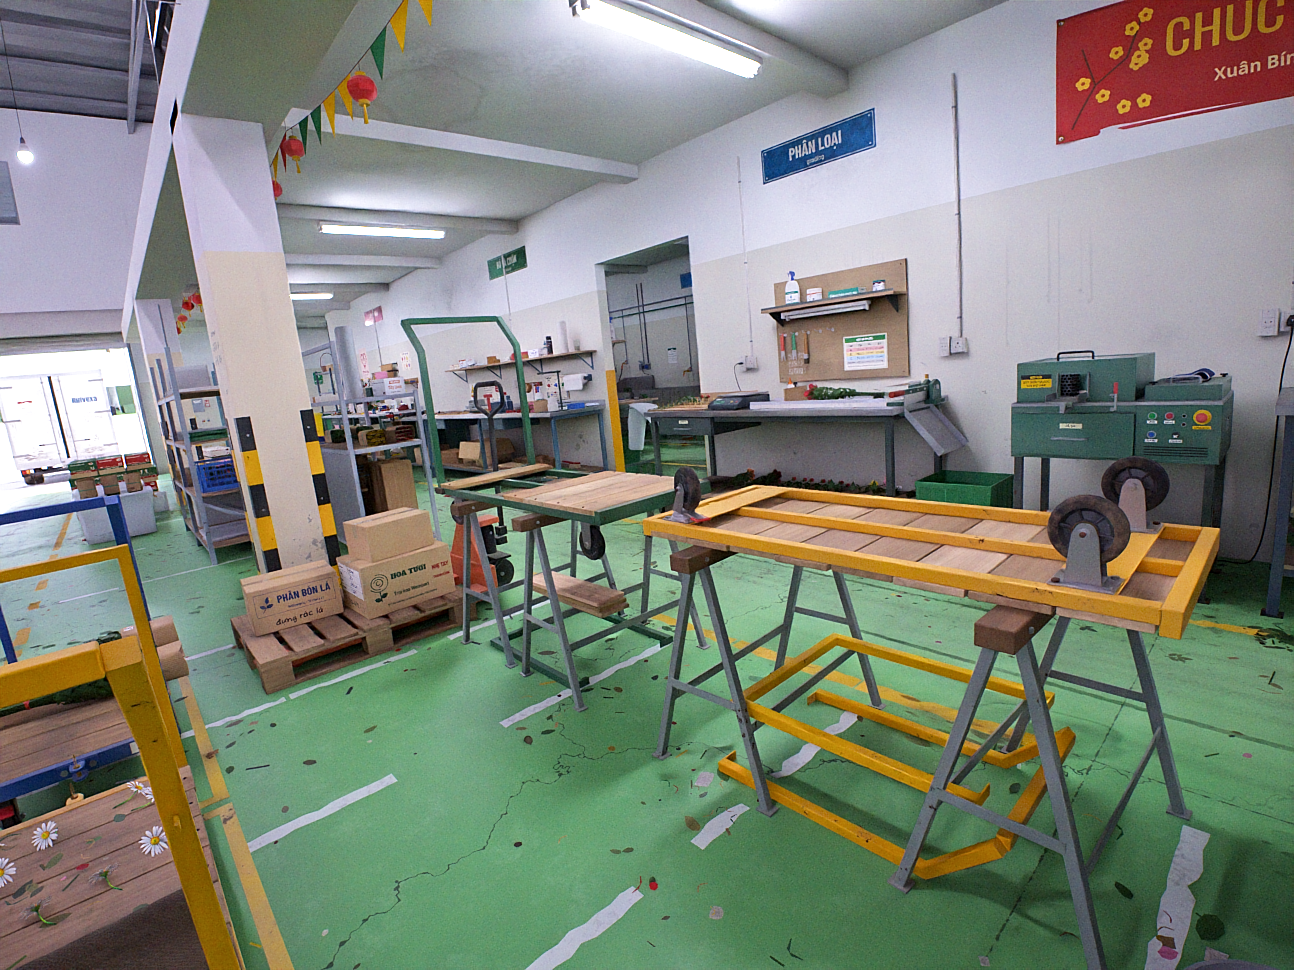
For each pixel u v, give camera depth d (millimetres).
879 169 3898
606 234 5924
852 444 4435
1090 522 1045
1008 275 3479
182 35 2697
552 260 6637
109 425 14461
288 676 2627
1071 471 3437
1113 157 3008
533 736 2107
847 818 1587
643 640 2776
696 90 4036
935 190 3676
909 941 1227
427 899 1454
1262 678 1956
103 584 4586
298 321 12857
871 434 4310
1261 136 2590
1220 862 1302
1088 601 1026
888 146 3826
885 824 1552
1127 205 3008
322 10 2398
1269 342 2715
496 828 1679
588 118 4327
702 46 3101
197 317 11231
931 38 3510
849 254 4166
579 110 4176
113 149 12134
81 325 11741
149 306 7840
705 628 2837
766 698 2202
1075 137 3101
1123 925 1194
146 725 654
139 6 9297
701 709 2174
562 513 2193
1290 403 2206
